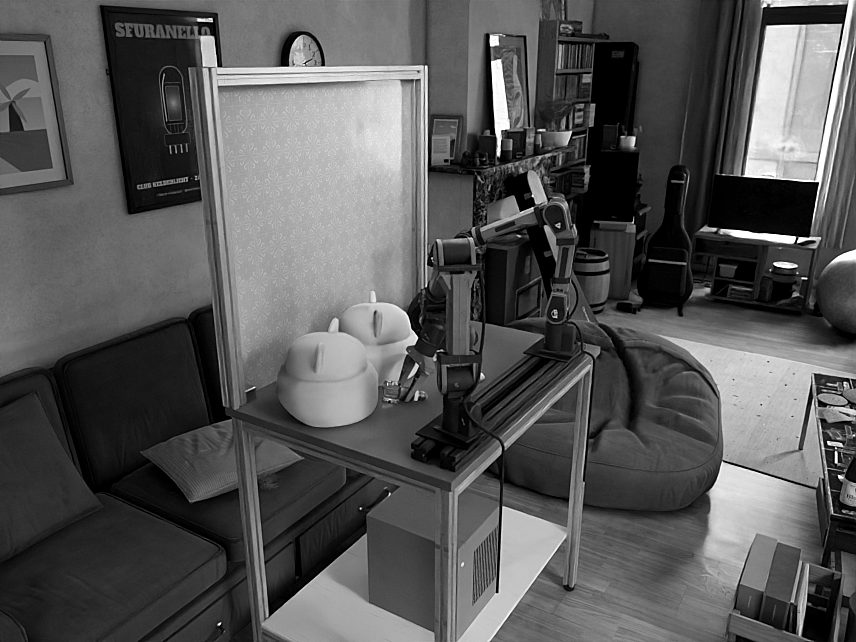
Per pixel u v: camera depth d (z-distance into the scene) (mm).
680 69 6086
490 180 4370
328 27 3494
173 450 2416
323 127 2021
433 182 4383
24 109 2337
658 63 6163
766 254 5626
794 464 3374
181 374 2762
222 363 1845
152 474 2465
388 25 3890
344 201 2159
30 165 2385
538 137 4662
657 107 6269
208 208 1710
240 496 1983
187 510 2286
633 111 6349
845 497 2357
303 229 2027
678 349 3433
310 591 2238
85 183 2572
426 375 1853
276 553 2364
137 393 2594
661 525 2940
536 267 4874
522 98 4687
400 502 2143
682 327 5123
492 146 4191
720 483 3232
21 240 2414
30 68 2330
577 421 2358
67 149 2474
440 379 1612
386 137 2279
